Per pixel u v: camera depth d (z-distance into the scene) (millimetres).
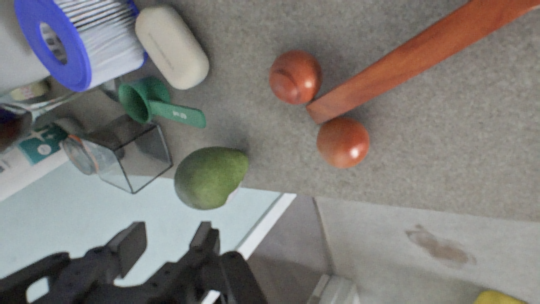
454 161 252
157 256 829
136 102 411
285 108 314
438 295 1611
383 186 303
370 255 1717
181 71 319
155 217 820
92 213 692
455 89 223
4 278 143
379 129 272
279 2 257
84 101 532
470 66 211
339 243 1800
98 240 705
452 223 1336
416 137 258
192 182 313
